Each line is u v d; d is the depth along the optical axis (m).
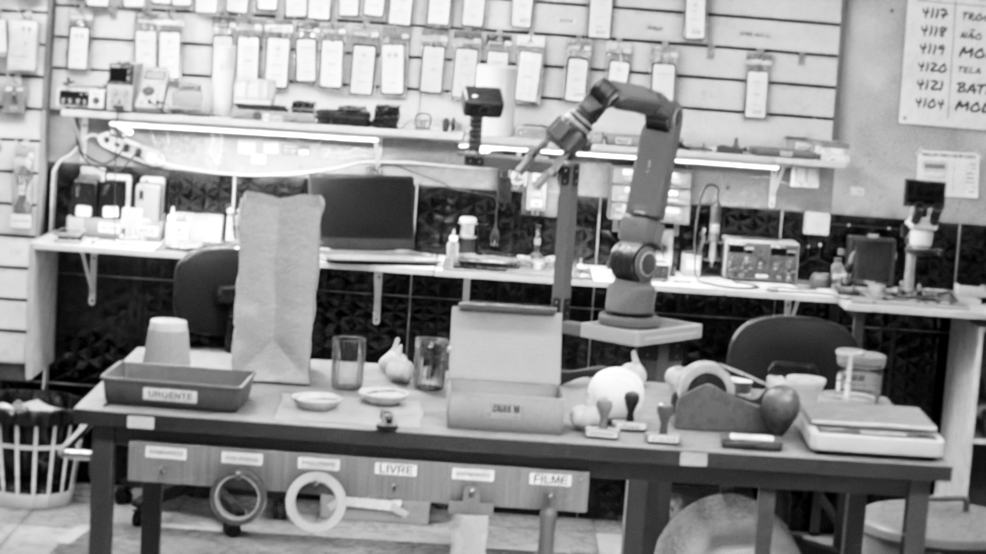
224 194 7.475
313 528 4.115
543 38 7.388
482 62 7.435
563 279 5.155
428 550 7.033
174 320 4.520
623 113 7.446
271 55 7.382
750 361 6.662
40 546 6.698
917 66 7.448
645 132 4.986
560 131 4.692
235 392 4.160
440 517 7.503
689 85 7.436
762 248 7.348
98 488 4.148
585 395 4.244
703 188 7.500
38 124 7.363
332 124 7.113
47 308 7.356
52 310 7.447
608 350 7.558
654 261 4.978
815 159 7.191
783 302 7.546
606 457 4.124
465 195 7.485
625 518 5.156
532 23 7.404
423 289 7.525
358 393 4.477
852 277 7.442
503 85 7.144
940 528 5.171
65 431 7.177
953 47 7.442
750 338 6.660
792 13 7.409
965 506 5.326
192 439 4.146
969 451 7.056
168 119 7.088
